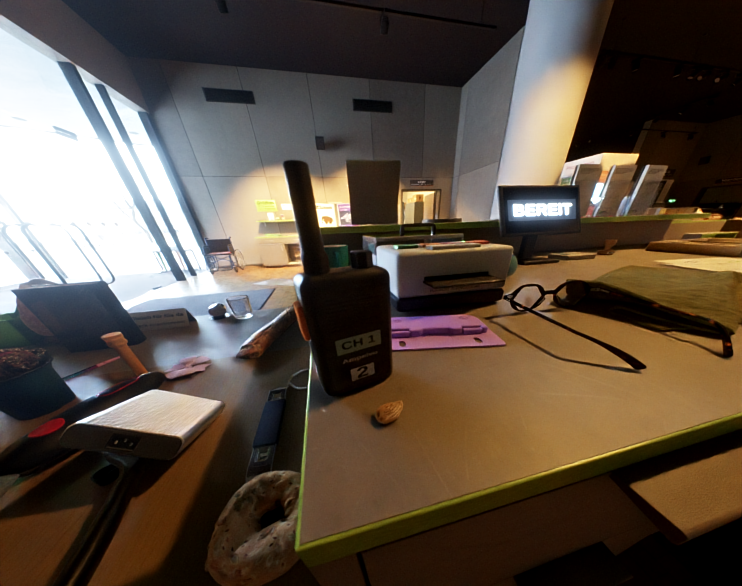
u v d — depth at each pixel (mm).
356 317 140
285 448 288
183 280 4190
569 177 3231
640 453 129
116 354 530
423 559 134
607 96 5396
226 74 3980
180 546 202
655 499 121
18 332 569
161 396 313
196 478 257
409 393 167
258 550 180
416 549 121
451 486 108
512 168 3541
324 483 111
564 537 205
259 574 170
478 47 3729
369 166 606
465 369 192
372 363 164
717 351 205
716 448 146
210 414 305
